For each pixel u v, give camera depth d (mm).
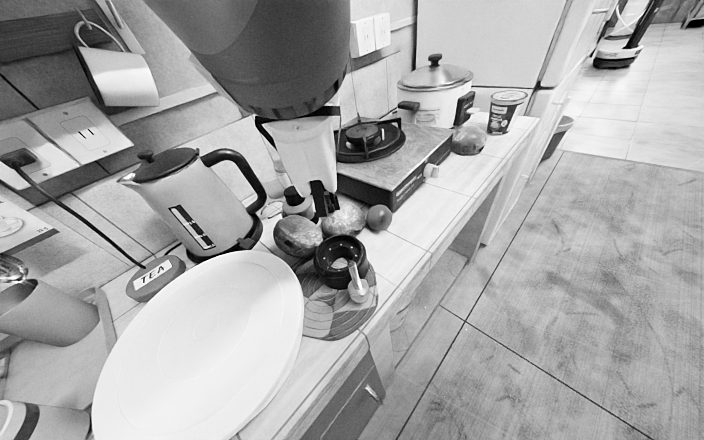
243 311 319
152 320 335
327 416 412
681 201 1346
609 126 2029
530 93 769
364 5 710
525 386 873
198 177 406
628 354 890
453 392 896
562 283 1125
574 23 618
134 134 458
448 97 662
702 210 1281
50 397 348
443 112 691
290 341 278
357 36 688
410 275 403
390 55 863
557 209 1459
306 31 109
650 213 1324
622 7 4193
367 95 861
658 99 2218
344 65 151
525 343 972
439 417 852
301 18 103
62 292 396
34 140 351
